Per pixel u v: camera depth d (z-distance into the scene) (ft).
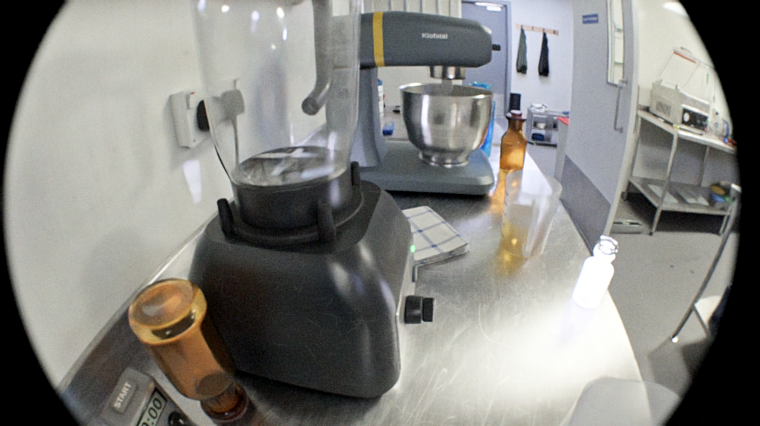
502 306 1.338
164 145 1.340
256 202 0.828
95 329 0.889
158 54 1.179
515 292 1.407
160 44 1.173
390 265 0.919
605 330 1.098
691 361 2.935
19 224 0.563
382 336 0.836
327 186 0.857
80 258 0.860
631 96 4.384
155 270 1.292
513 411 0.869
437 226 1.886
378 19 1.984
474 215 2.059
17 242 0.549
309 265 0.798
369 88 2.286
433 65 2.130
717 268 4.662
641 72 6.506
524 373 1.005
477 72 17.154
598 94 5.807
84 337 0.818
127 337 1.023
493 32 15.864
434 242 1.766
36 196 0.644
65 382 0.625
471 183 2.213
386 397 0.984
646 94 6.744
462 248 1.711
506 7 14.792
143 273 1.224
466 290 1.454
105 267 0.993
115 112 1.001
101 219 0.980
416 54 2.053
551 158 11.632
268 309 0.833
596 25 5.240
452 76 2.155
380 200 1.057
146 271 1.245
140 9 0.973
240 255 0.834
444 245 1.728
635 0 3.476
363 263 0.820
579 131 7.104
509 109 16.901
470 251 1.721
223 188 1.877
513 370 1.027
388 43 2.045
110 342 0.918
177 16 1.227
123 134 1.068
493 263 1.615
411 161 2.532
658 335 3.765
